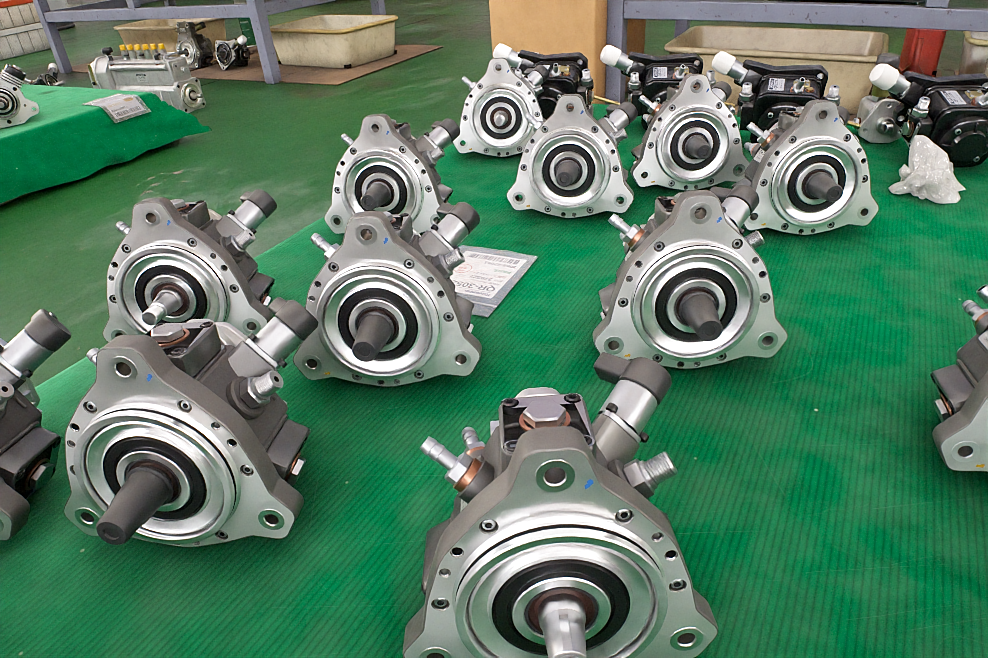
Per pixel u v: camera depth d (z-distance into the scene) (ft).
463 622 0.961
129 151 5.414
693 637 1.049
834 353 1.810
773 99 3.063
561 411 1.020
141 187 4.922
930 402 1.612
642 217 2.650
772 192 2.311
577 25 5.420
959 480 1.392
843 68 5.086
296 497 1.329
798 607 1.170
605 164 2.501
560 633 0.900
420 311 1.664
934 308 1.966
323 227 2.783
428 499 1.452
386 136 2.407
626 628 1.001
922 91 2.895
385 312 1.667
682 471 1.474
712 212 1.577
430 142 2.637
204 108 7.014
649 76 3.474
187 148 5.732
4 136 4.697
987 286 1.343
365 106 6.547
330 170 4.931
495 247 2.509
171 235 1.818
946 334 1.850
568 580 0.933
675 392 1.713
